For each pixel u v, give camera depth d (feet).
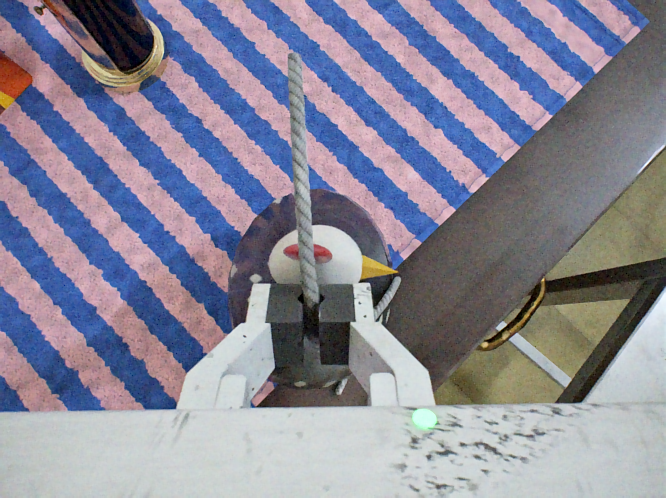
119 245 1.041
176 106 1.104
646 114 1.150
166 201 1.062
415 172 1.091
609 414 0.299
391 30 1.156
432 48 1.150
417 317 1.045
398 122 1.113
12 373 0.987
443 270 1.066
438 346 1.035
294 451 0.274
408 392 0.337
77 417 0.291
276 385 0.997
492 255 1.076
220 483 0.258
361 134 1.105
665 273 1.229
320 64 1.134
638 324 1.163
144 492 0.254
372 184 1.083
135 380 0.991
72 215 1.051
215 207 1.063
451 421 0.292
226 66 1.126
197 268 1.037
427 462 0.270
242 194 1.070
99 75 1.070
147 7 1.149
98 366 0.994
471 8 1.173
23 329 1.003
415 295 1.054
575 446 0.280
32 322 1.006
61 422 0.287
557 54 1.157
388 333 0.386
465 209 1.094
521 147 1.125
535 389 3.573
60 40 1.127
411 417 0.295
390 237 1.062
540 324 3.663
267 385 0.996
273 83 1.122
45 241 1.039
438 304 1.052
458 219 1.089
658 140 1.138
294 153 0.395
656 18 1.199
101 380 0.989
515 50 1.155
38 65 1.114
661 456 0.276
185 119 1.099
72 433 0.280
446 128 1.113
